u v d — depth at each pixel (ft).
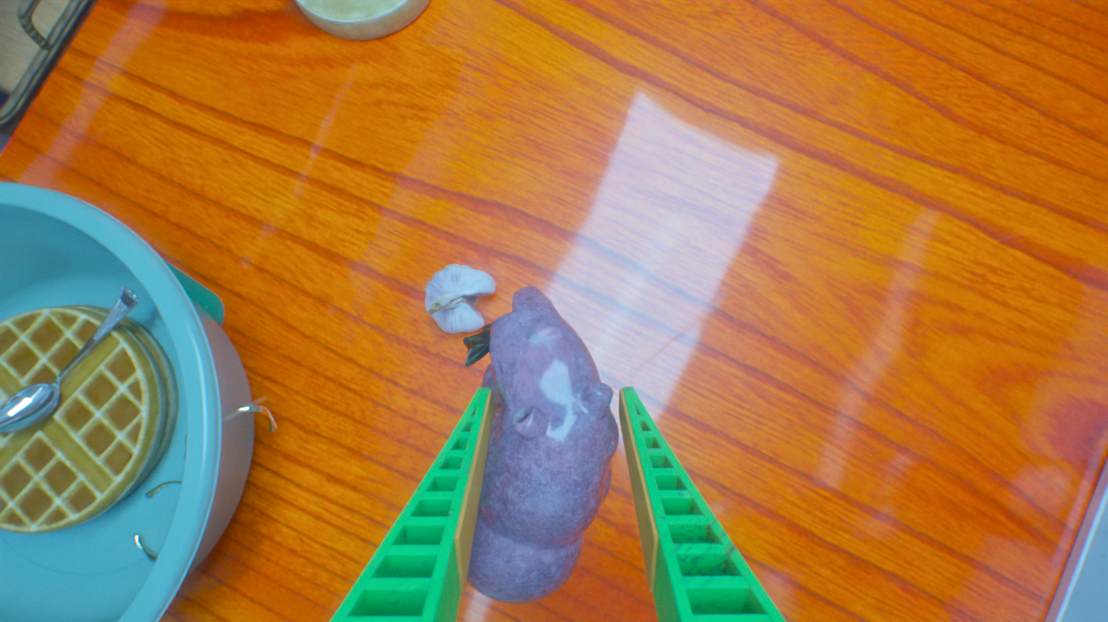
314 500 1.483
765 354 1.480
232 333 1.555
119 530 1.476
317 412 1.514
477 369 1.510
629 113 1.589
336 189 1.599
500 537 0.624
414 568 0.408
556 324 0.624
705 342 1.492
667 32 1.618
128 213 1.619
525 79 1.618
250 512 1.486
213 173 1.623
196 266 1.587
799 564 1.406
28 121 1.674
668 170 1.561
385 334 1.535
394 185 1.593
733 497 1.435
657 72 1.602
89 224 1.177
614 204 1.555
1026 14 1.575
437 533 0.435
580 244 1.544
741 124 1.570
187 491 1.091
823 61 1.584
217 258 1.587
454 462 0.522
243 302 1.566
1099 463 1.405
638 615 1.407
